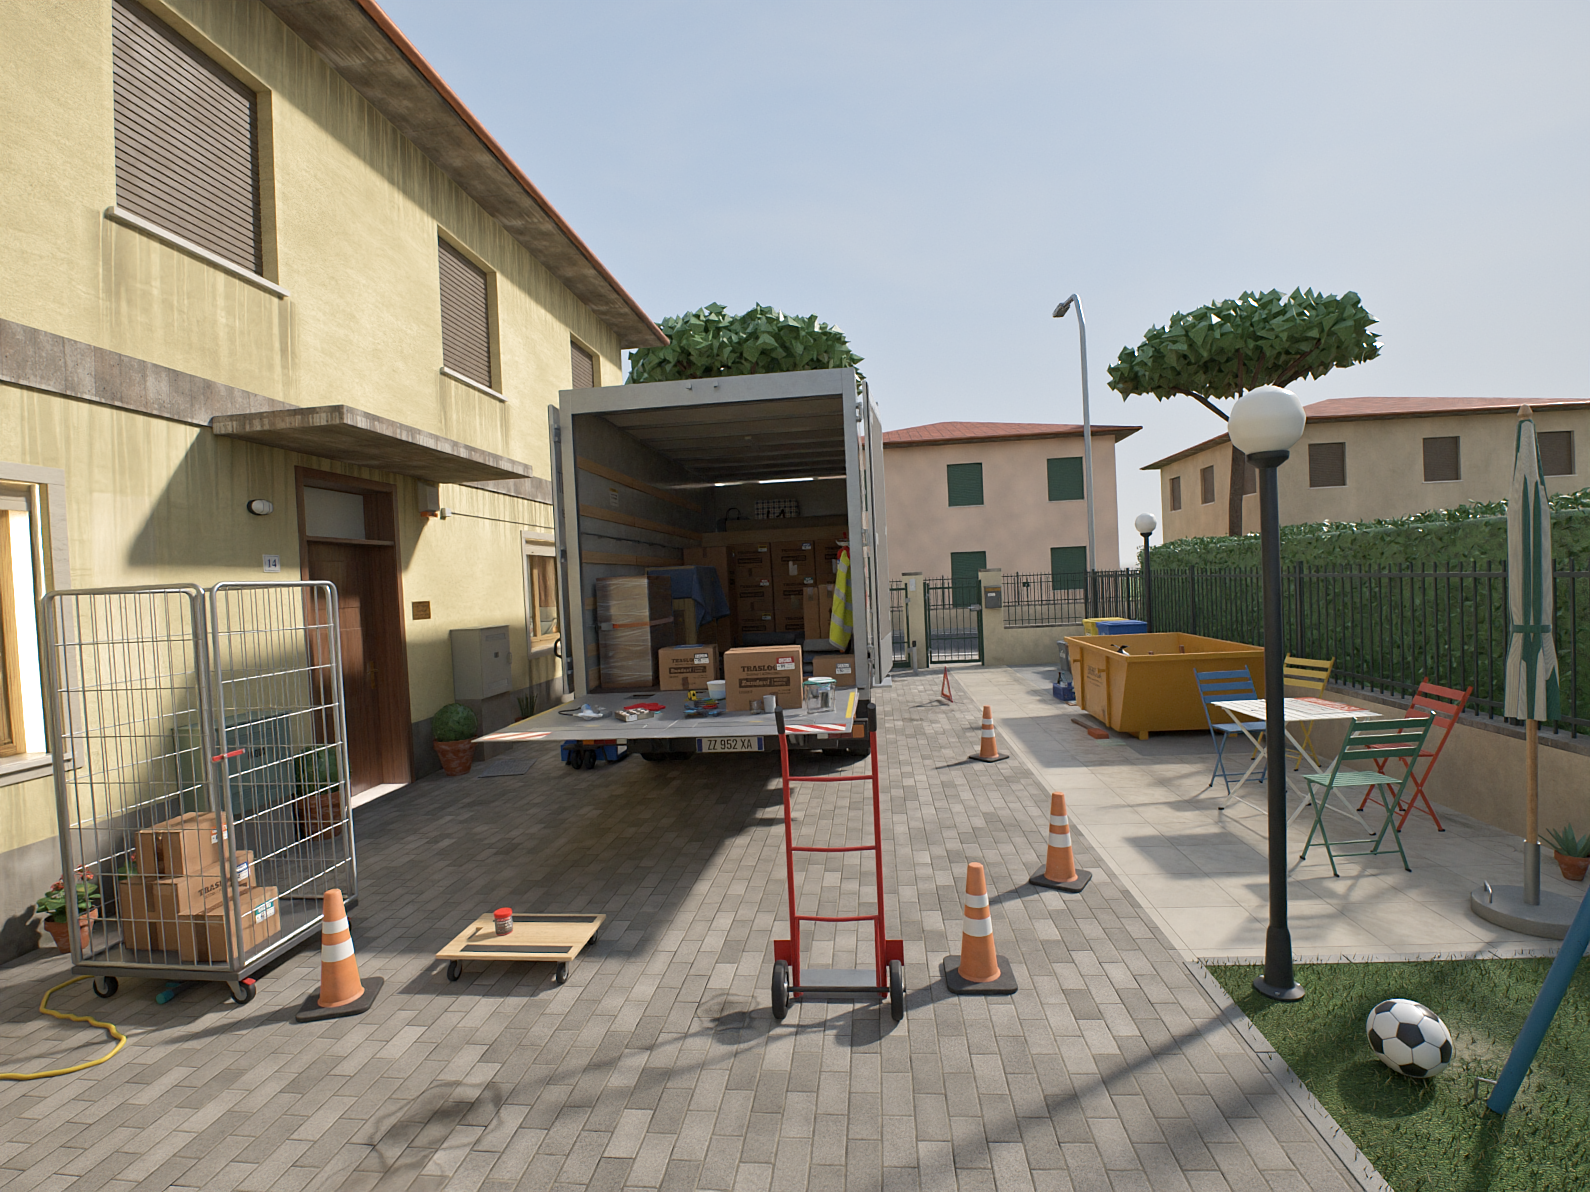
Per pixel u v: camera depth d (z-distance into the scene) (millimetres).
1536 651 3032
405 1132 2211
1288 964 2690
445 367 7297
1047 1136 2088
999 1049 2495
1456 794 4493
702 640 7230
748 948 3293
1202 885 3685
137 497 4138
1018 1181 1934
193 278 4542
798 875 4095
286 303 5309
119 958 3041
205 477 4592
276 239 5234
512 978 3112
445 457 5841
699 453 8169
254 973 3216
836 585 5493
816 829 4843
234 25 4876
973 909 2917
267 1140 2184
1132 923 3334
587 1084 2412
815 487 10525
